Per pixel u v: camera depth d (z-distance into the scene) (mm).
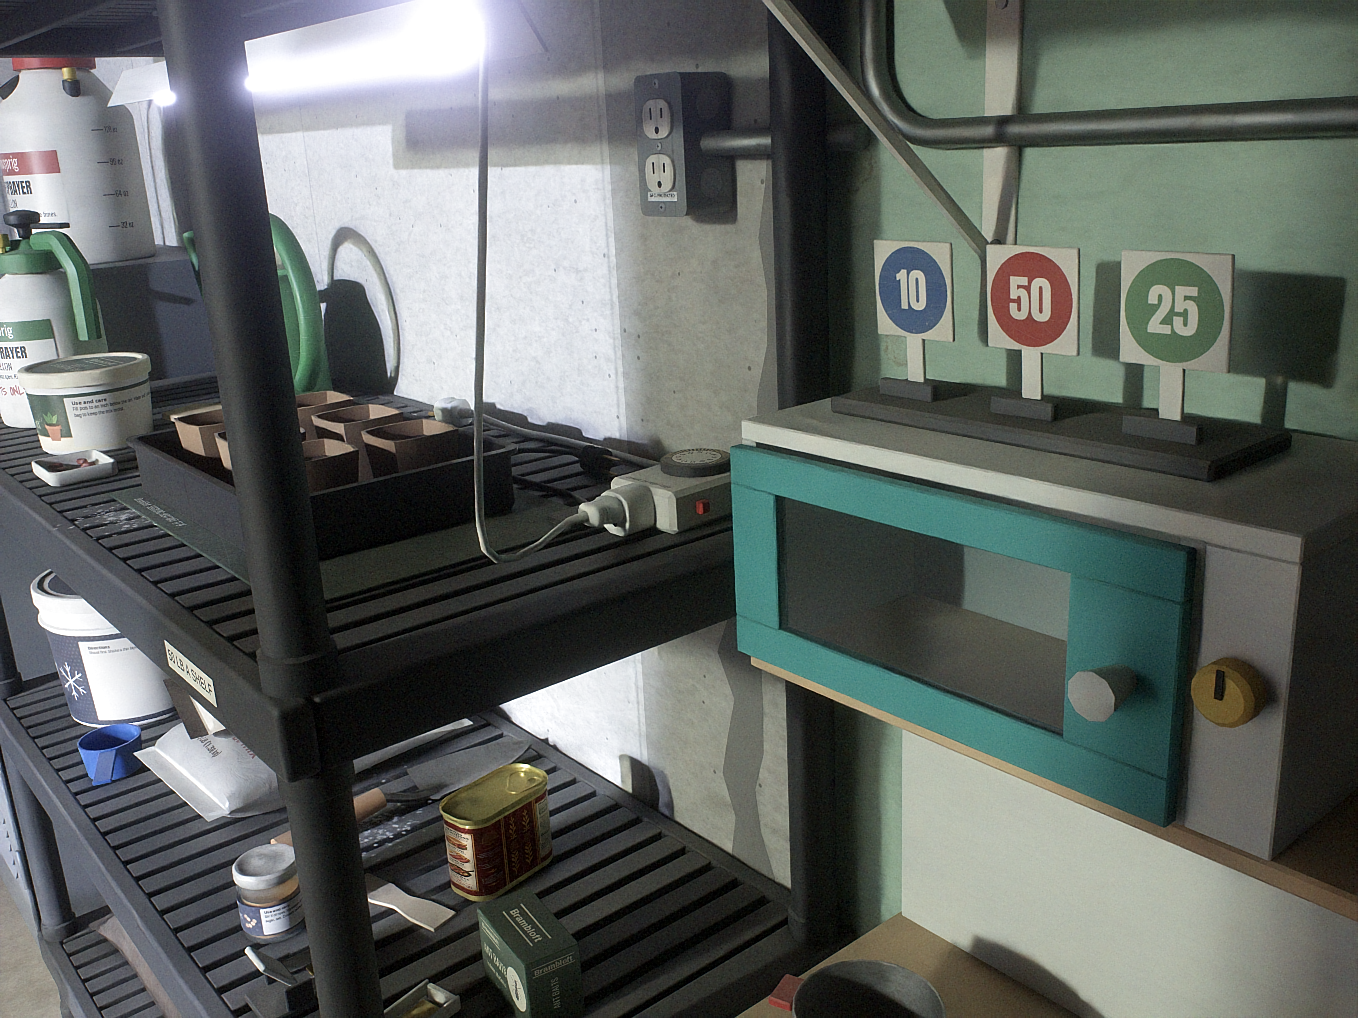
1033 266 640
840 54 823
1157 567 529
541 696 1349
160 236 1996
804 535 776
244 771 1206
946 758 873
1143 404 709
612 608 775
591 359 1129
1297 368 637
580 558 866
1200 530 523
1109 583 550
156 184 1954
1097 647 562
